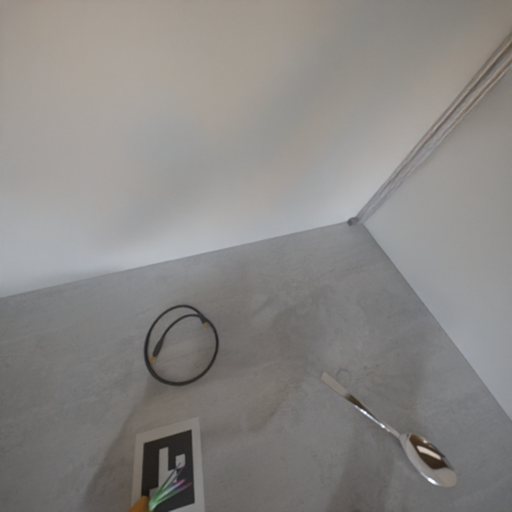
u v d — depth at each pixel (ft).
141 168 0.648
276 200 1.002
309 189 0.989
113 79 0.432
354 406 0.835
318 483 0.707
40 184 0.606
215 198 0.873
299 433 0.790
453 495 0.674
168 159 0.644
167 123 0.545
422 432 0.777
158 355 0.973
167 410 0.845
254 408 0.842
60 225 0.779
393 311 1.066
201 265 1.272
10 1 0.309
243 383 0.896
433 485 0.691
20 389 0.899
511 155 0.635
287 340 0.998
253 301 1.123
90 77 0.419
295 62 0.490
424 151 0.859
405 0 0.430
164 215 0.887
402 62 0.551
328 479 0.712
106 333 1.040
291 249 1.327
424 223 0.984
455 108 0.723
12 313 1.115
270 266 1.254
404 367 0.912
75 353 0.986
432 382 0.874
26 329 1.060
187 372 0.927
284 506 0.677
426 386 0.866
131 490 0.708
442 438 0.764
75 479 0.727
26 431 0.811
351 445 0.764
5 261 0.886
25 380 0.920
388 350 0.956
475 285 0.820
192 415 0.834
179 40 0.404
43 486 0.716
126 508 0.683
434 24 0.484
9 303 1.151
